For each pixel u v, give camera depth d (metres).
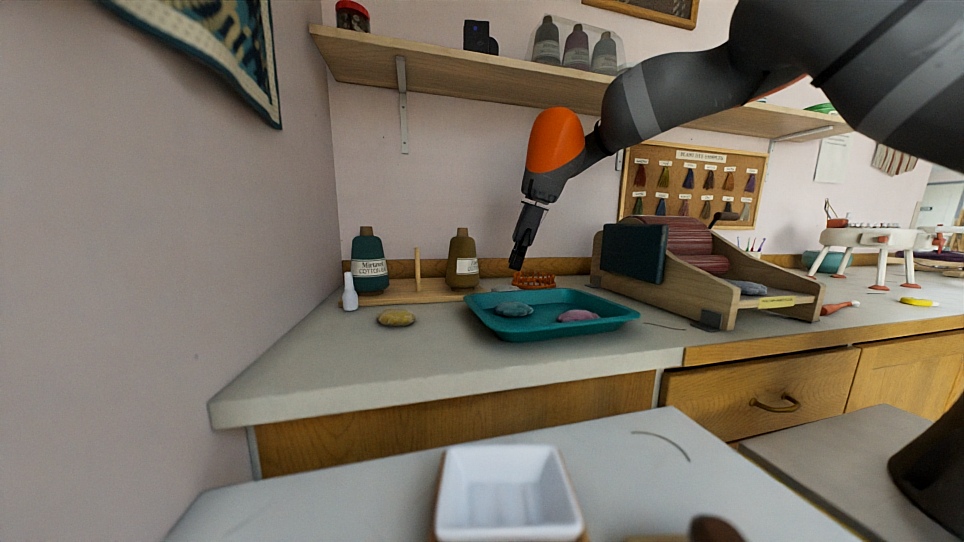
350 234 0.891
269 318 0.443
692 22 1.032
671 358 0.467
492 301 0.649
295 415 0.330
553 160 0.642
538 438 0.370
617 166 1.068
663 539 0.236
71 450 0.186
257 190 0.421
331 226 0.795
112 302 0.214
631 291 0.761
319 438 0.398
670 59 0.487
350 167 0.856
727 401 0.576
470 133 0.925
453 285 0.723
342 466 0.323
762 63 0.431
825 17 0.345
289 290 0.517
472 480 0.282
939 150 0.323
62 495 0.181
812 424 0.485
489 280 0.973
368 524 0.262
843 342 0.572
